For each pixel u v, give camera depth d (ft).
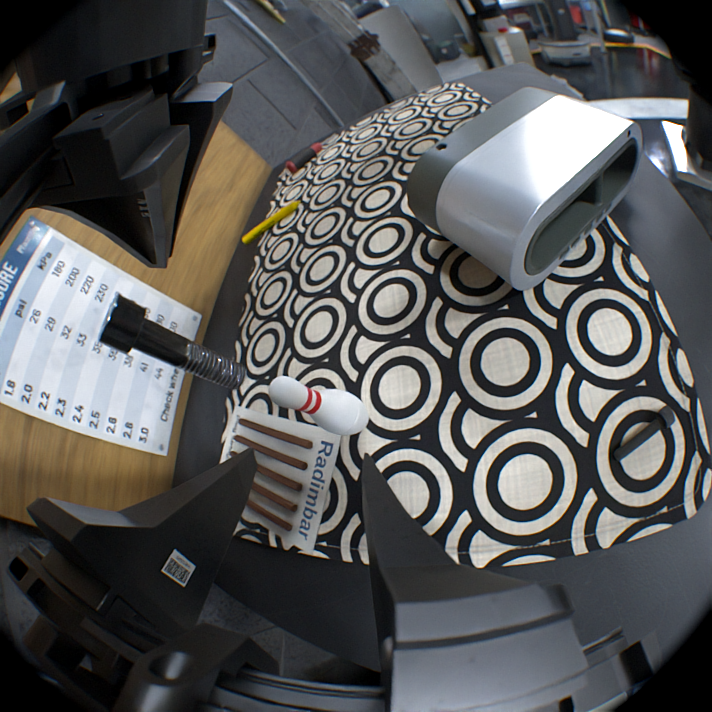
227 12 1.288
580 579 0.246
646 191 0.348
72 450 0.634
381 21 3.504
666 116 1.943
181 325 1.085
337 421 0.474
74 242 0.685
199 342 1.161
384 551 0.173
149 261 0.358
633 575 0.191
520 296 0.477
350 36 3.052
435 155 0.452
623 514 0.244
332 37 3.501
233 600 1.044
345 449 0.571
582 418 0.344
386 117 1.094
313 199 1.079
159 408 0.954
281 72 1.975
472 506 0.395
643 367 0.298
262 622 1.126
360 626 0.396
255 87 1.665
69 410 0.649
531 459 0.371
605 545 0.242
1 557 0.288
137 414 0.871
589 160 0.274
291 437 0.632
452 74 6.891
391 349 0.601
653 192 0.335
